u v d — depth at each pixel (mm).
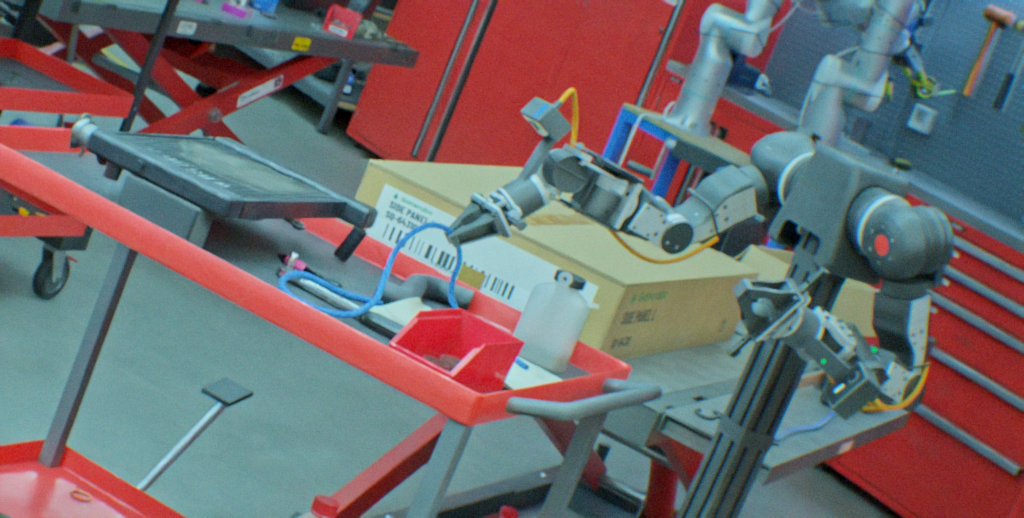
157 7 6019
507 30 8482
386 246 3249
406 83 9003
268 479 4634
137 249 2829
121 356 5102
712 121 7371
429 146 8767
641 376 3538
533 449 5656
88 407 4650
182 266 2793
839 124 6352
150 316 5532
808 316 2764
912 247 2855
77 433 4462
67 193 2882
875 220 2903
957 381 6208
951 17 7111
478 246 3584
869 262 2931
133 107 5202
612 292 3468
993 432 6049
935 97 7105
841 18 7105
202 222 2897
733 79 7362
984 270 6208
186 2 6361
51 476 3488
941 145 7039
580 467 3073
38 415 4478
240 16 6471
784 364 3067
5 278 5369
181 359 5264
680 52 7641
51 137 3170
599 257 3596
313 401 5337
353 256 3253
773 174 3127
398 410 5542
